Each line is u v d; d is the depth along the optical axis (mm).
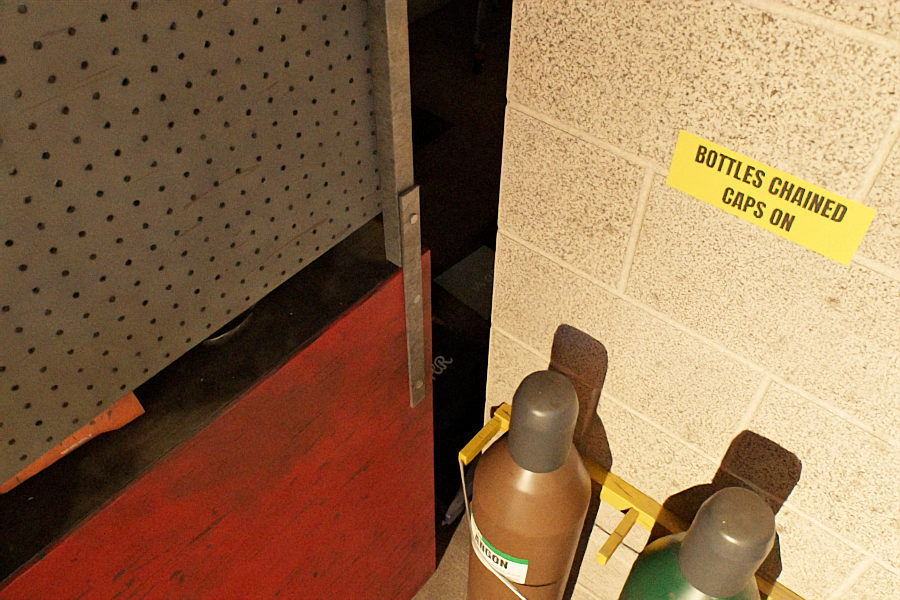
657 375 1025
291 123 737
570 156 902
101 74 560
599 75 810
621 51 776
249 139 704
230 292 784
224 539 950
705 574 908
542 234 1013
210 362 869
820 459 920
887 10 600
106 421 780
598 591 1509
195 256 722
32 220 573
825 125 684
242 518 959
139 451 788
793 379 876
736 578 891
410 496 1382
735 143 752
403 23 752
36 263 593
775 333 855
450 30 3458
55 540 723
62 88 542
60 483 762
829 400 859
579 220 953
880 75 630
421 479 1385
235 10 625
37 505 745
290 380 895
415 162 2782
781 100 697
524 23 835
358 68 774
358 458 1138
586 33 791
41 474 769
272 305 930
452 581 1719
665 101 776
